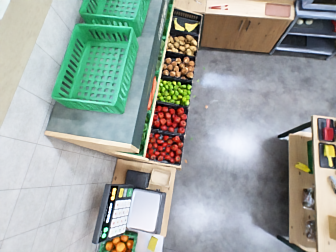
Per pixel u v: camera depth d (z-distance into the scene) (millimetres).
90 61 1017
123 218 1492
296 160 2358
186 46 2442
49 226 1065
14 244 846
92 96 963
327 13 2292
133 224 1711
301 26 2649
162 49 1858
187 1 2579
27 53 779
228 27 2703
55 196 1081
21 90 775
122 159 1987
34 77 829
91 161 1447
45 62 878
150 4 1101
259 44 2917
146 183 1773
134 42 1008
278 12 2416
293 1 2415
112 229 1375
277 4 2440
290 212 2205
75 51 1049
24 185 856
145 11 1066
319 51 2908
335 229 1629
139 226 1703
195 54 2420
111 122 917
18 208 841
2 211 765
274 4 2447
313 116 1983
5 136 734
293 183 2288
